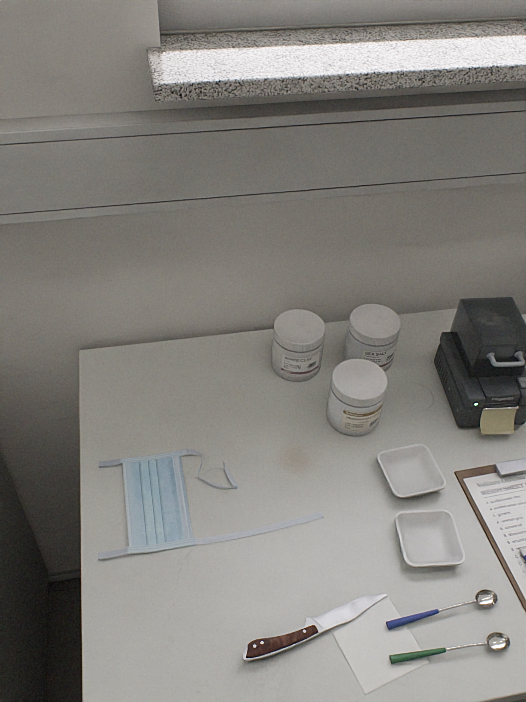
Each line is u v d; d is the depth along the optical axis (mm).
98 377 1253
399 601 968
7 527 1428
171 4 961
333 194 1131
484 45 992
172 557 1005
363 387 1121
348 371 1146
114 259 1194
